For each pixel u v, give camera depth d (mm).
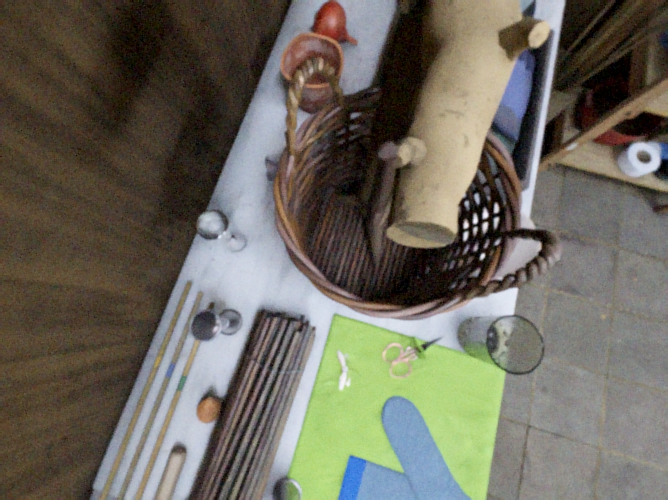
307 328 375
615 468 1263
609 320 1395
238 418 348
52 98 222
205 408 396
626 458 1271
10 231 221
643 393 1327
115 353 377
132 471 406
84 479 389
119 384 403
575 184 1541
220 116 456
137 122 306
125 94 282
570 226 1491
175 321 449
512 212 285
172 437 421
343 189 497
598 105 1370
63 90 228
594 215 1506
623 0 1135
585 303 1411
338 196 473
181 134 379
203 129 423
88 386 347
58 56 218
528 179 448
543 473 1256
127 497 405
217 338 450
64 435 332
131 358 413
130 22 266
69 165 250
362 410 430
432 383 438
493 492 1239
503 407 1310
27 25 195
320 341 451
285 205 287
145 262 383
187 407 429
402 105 229
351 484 407
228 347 448
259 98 540
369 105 539
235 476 339
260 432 341
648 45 1051
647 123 1334
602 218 1502
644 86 1015
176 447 418
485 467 414
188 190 430
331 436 422
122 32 261
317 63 234
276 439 357
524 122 496
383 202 73
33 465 303
